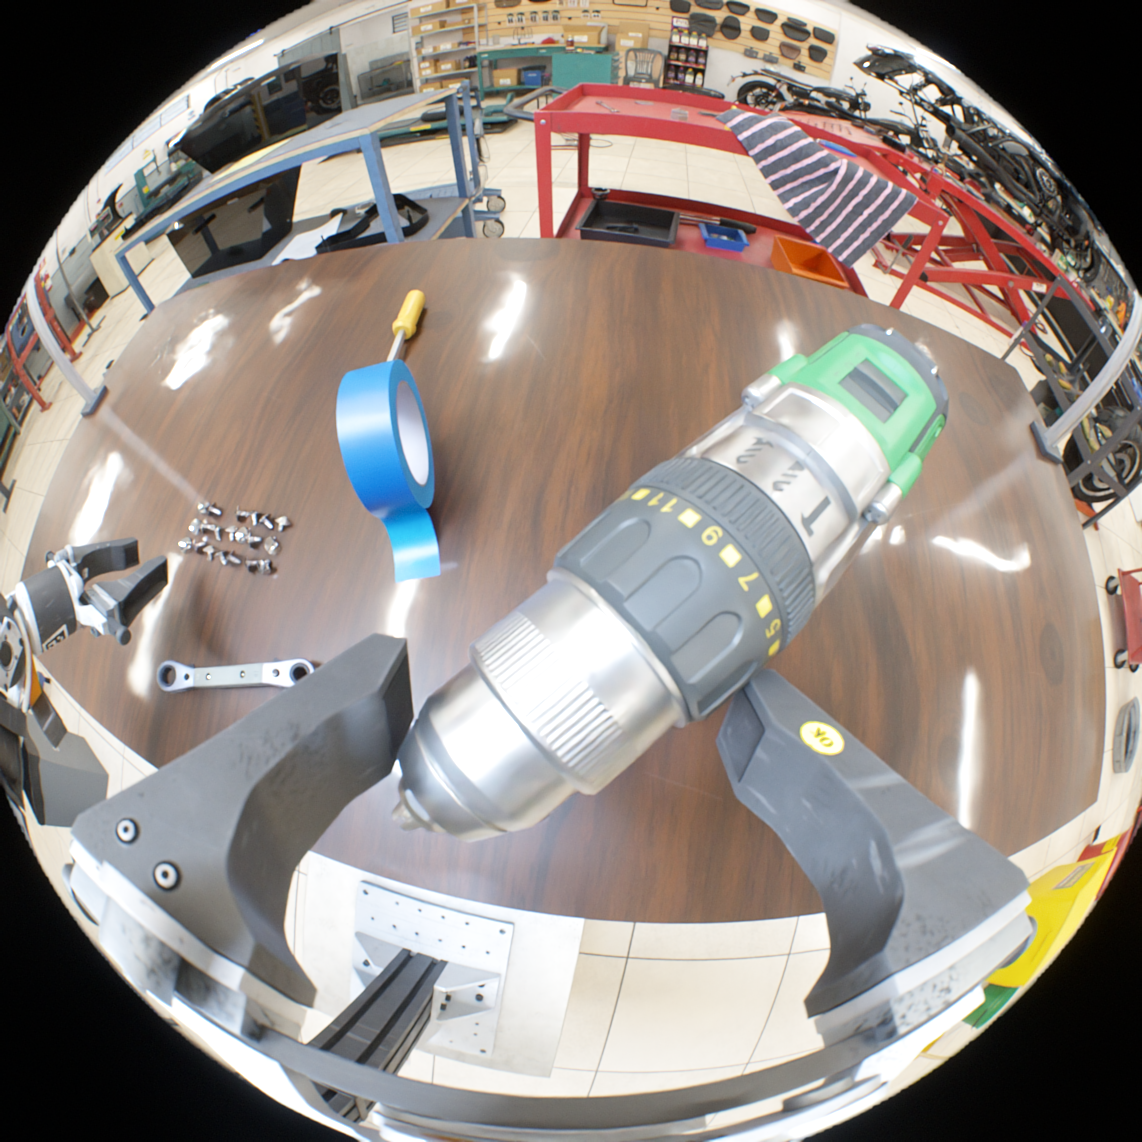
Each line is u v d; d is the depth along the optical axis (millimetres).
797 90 2661
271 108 509
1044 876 614
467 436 368
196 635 293
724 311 446
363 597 311
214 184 545
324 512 339
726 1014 649
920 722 274
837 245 619
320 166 2653
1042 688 276
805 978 674
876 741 271
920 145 2049
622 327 427
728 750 102
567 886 237
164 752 250
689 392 392
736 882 236
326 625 302
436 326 429
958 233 2564
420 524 318
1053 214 728
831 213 560
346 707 72
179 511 340
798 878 235
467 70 3134
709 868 241
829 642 301
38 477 1284
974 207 1114
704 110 694
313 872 416
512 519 337
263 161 535
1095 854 455
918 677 289
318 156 563
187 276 1930
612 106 650
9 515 1187
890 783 66
